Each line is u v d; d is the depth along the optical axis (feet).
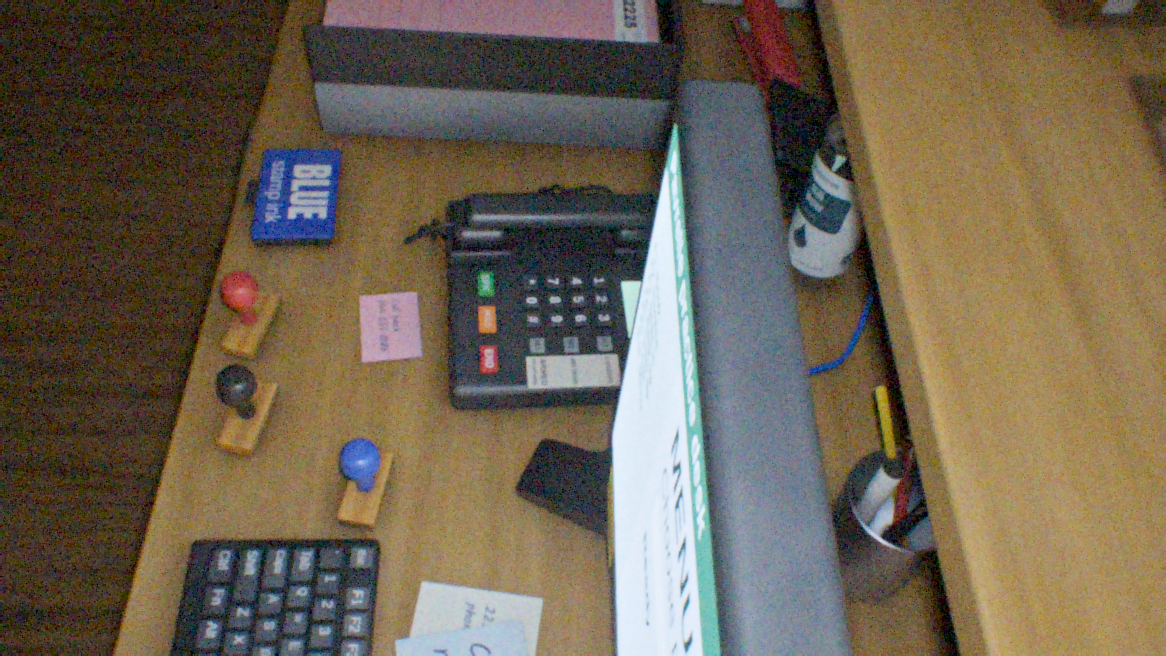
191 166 6.400
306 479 2.547
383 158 3.222
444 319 2.870
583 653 2.341
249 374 2.458
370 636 2.277
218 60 6.998
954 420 1.463
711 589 1.070
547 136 3.284
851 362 2.888
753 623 0.992
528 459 2.627
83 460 5.160
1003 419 1.471
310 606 2.302
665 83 3.111
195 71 6.916
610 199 2.850
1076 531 1.372
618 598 1.990
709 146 1.383
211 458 2.561
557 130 3.263
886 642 2.411
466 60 3.028
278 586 2.311
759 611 0.999
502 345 2.689
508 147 3.293
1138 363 1.550
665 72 3.075
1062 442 1.455
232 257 2.943
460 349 2.670
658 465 1.505
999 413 1.476
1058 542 1.360
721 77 3.578
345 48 2.985
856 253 3.135
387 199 3.121
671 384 1.408
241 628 2.253
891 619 2.446
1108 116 1.889
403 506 2.524
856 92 1.882
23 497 5.019
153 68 6.902
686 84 1.464
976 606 1.309
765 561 1.031
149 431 5.285
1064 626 1.291
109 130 6.530
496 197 2.811
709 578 1.083
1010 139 1.830
